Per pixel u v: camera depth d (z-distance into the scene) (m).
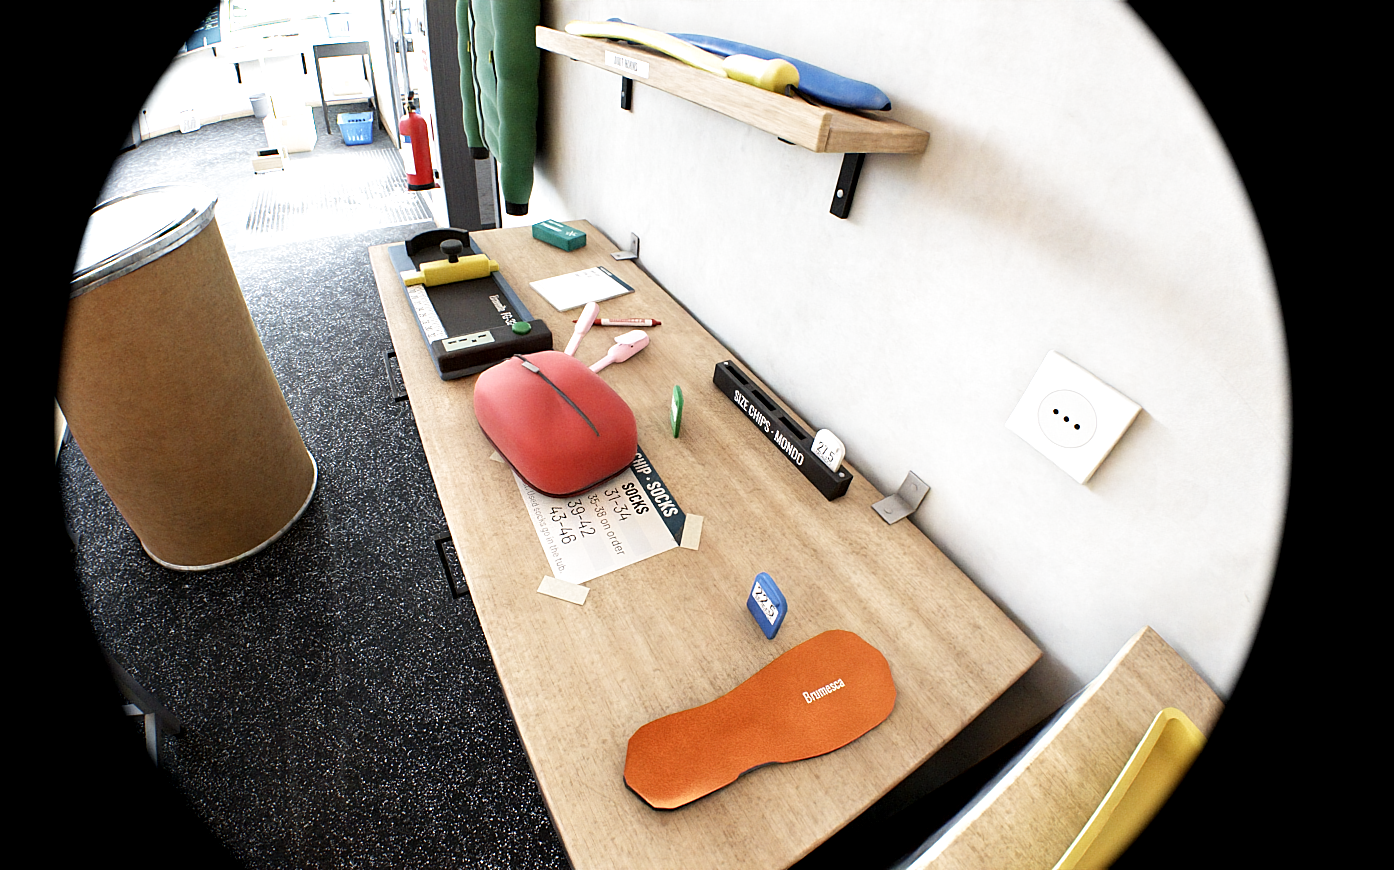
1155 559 0.386
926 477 0.578
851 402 0.648
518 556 0.504
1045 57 0.360
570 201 1.267
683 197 0.847
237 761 1.028
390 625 1.339
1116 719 0.322
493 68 1.171
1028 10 0.356
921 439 0.571
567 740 0.387
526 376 0.589
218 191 3.551
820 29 0.533
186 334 1.069
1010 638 0.486
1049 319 0.421
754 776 0.380
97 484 1.511
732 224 0.758
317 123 5.159
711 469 0.619
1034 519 0.477
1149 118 0.312
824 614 0.491
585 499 0.565
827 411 0.689
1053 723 0.406
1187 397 0.342
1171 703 0.329
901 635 0.481
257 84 5.310
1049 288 0.414
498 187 1.802
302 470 1.564
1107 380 0.392
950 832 0.280
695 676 0.435
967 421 0.516
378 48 5.635
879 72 0.491
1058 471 0.446
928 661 0.462
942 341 0.518
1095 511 0.424
